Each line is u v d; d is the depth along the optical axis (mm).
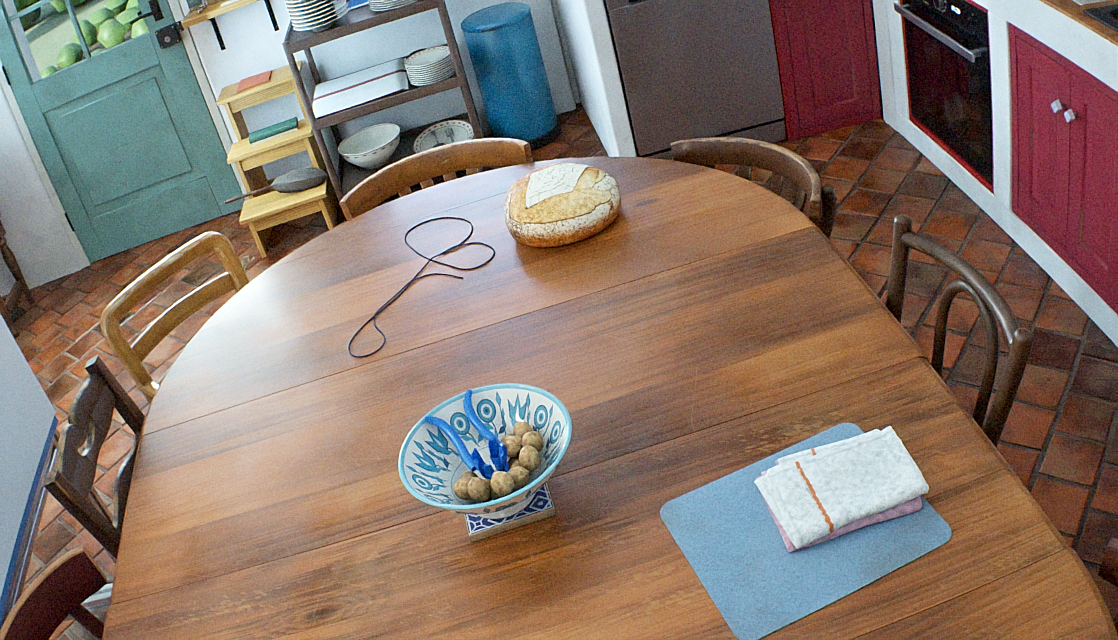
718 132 3739
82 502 1635
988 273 2884
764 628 1198
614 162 2282
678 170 2184
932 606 1159
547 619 1292
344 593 1406
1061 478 2200
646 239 1984
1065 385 2437
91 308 4100
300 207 3953
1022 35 2528
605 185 2032
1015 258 2911
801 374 1562
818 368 1563
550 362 1735
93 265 4465
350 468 1628
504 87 4068
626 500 1434
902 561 1224
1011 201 2933
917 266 2994
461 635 1300
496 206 2239
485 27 3915
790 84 3673
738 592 1253
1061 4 2279
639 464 1487
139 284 2258
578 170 2059
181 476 1712
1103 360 2472
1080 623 1070
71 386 3604
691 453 1480
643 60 3529
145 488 1707
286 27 4046
